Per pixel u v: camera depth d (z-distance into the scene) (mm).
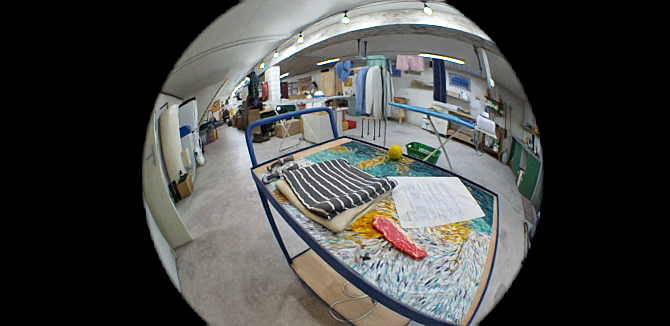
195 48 568
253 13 661
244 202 1647
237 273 856
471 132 3552
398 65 2188
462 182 458
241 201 1659
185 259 705
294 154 680
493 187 1706
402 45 2514
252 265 964
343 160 585
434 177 493
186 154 1867
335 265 266
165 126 1102
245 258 1008
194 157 2451
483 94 2646
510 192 1493
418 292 184
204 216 1341
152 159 428
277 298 755
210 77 2545
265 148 3201
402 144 3199
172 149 1448
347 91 5996
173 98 1587
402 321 488
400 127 4533
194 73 1448
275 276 918
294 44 2390
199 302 382
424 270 221
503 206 1278
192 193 1718
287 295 793
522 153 1444
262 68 3965
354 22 1378
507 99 1872
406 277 217
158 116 847
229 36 965
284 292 811
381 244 286
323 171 509
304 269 837
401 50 2964
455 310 120
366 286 214
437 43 1695
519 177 1531
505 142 2558
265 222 1402
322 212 324
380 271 236
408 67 2067
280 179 503
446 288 172
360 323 519
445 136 3842
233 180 2080
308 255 933
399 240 279
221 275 779
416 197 407
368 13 1157
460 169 2251
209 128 4201
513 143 2242
